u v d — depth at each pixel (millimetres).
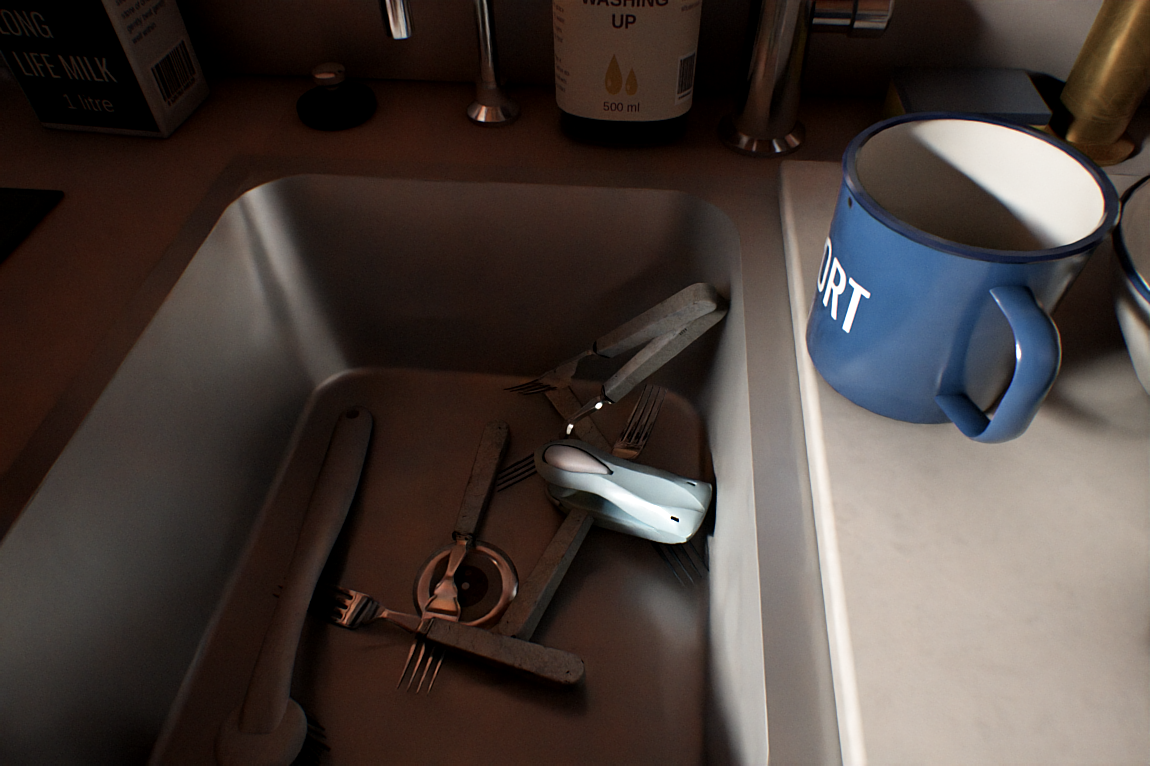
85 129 498
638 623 451
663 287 499
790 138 469
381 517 502
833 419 311
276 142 490
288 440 539
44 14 442
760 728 259
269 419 510
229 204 444
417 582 470
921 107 442
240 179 461
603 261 489
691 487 439
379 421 556
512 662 420
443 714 419
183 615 426
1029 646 248
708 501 438
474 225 479
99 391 350
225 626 455
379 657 441
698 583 467
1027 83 458
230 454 464
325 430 551
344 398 571
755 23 426
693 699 422
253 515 497
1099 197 267
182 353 409
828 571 271
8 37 459
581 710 419
